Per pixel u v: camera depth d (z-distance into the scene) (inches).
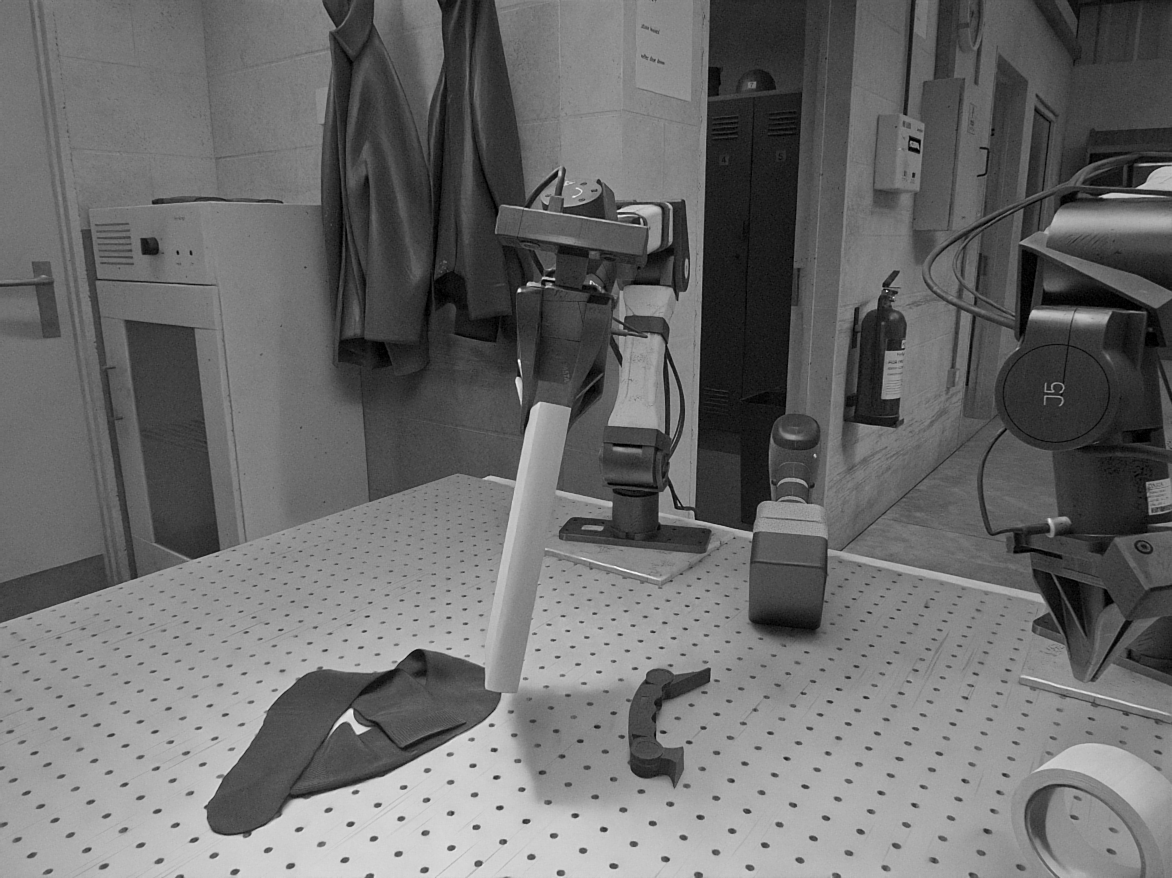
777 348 158.46
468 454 77.20
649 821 22.73
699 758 25.51
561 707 28.34
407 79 72.48
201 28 89.43
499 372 72.73
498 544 43.49
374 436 85.23
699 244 71.80
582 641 33.02
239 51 86.47
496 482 54.52
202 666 30.94
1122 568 14.14
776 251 154.69
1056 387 15.39
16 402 82.07
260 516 77.26
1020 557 114.52
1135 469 16.89
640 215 34.78
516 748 26.04
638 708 27.03
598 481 68.39
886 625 34.26
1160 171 22.31
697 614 35.37
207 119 91.58
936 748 25.90
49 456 85.33
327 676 29.19
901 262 121.81
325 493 82.98
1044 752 25.59
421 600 36.75
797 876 20.68
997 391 16.17
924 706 28.26
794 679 30.10
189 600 36.63
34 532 85.14
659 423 41.17
